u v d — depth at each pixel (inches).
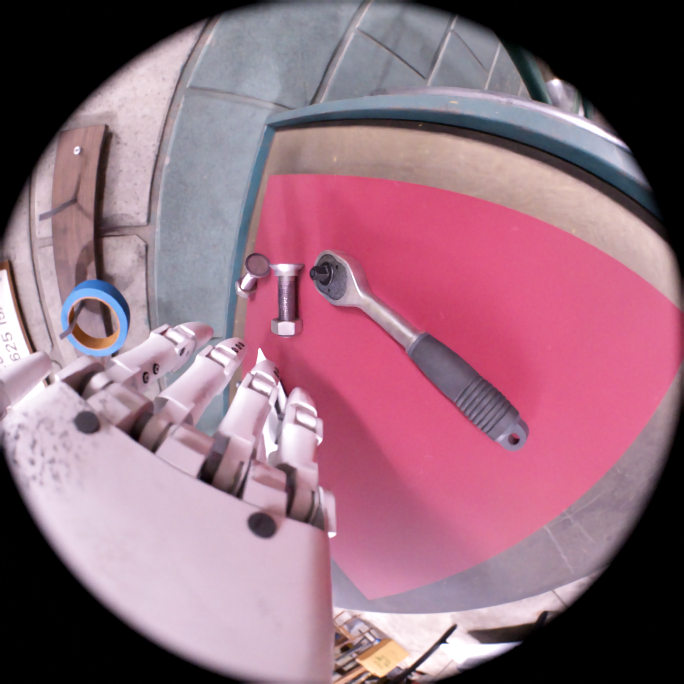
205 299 15.48
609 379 2.08
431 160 3.98
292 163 7.87
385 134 4.64
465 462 4.14
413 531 5.25
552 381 2.85
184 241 12.24
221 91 7.54
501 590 3.16
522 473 3.21
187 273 13.59
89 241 7.79
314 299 7.38
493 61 10.74
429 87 5.23
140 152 7.42
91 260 8.40
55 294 8.15
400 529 5.61
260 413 3.13
